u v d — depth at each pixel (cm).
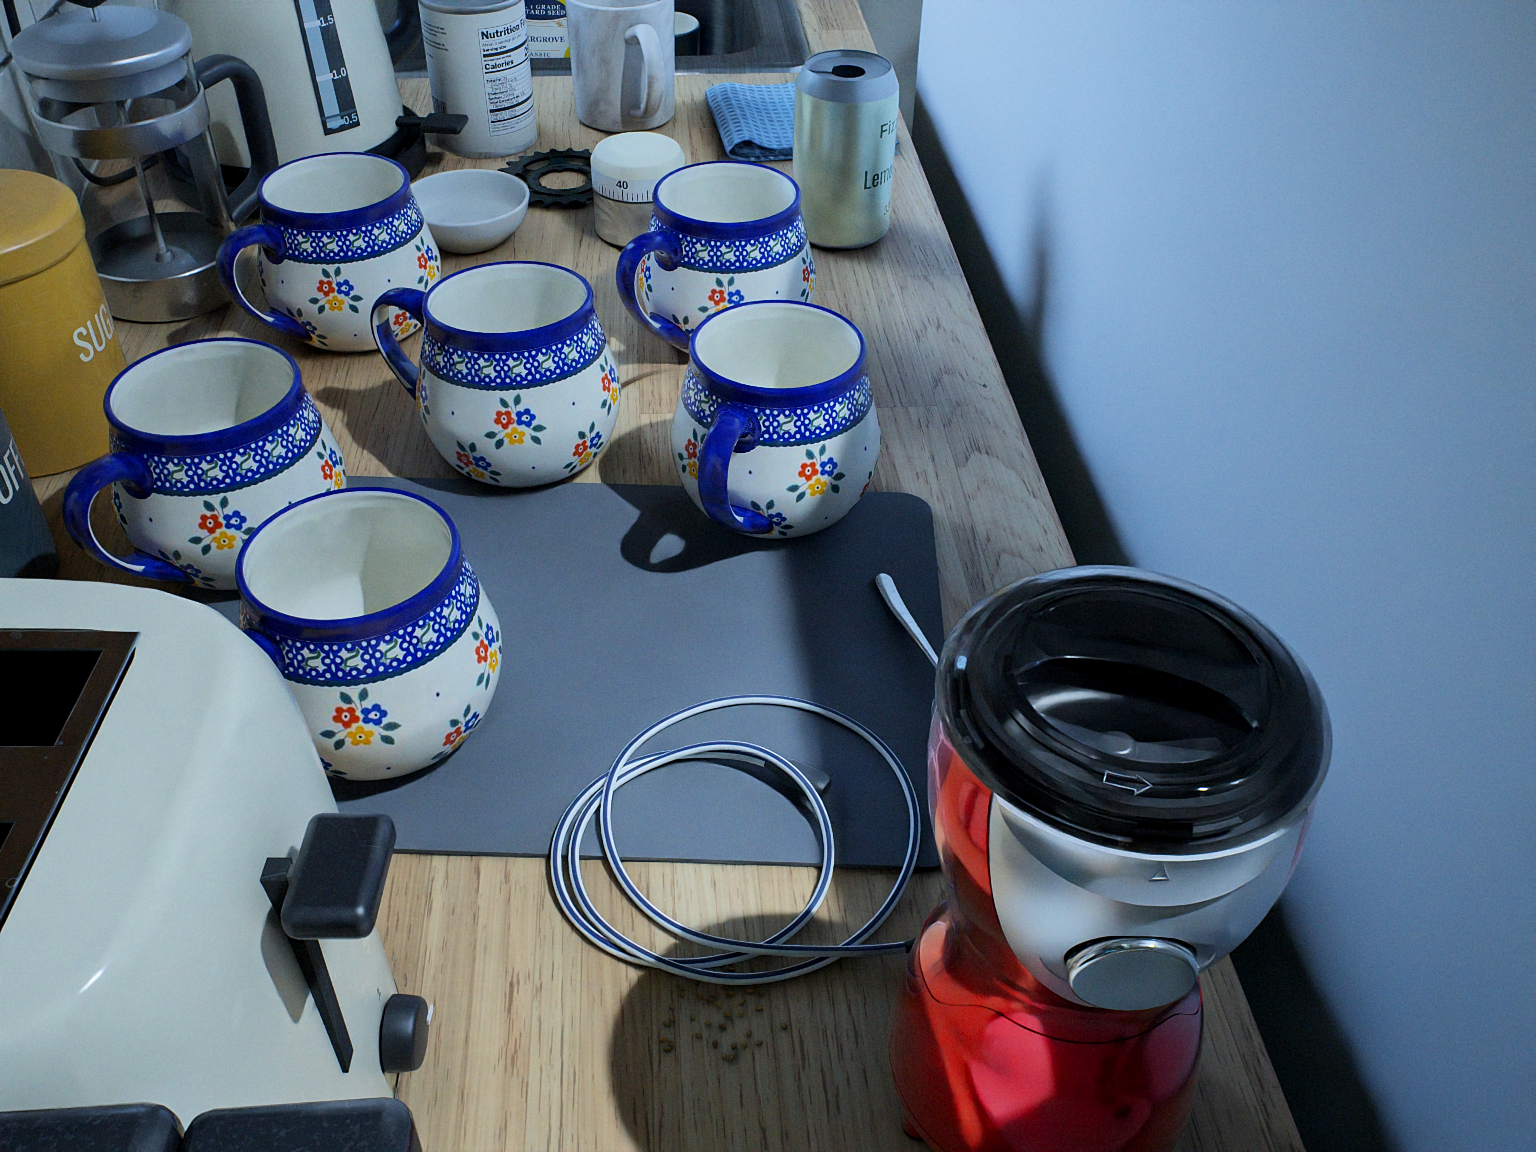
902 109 240.9
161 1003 29.5
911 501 71.8
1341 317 52.4
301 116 92.8
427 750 54.8
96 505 71.0
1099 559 82.1
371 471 73.6
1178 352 68.4
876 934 51.9
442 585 52.6
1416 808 48.9
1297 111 55.0
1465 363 44.7
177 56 77.5
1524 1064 43.4
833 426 64.6
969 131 108.2
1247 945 63.8
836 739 59.0
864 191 90.3
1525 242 41.3
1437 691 47.2
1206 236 64.4
